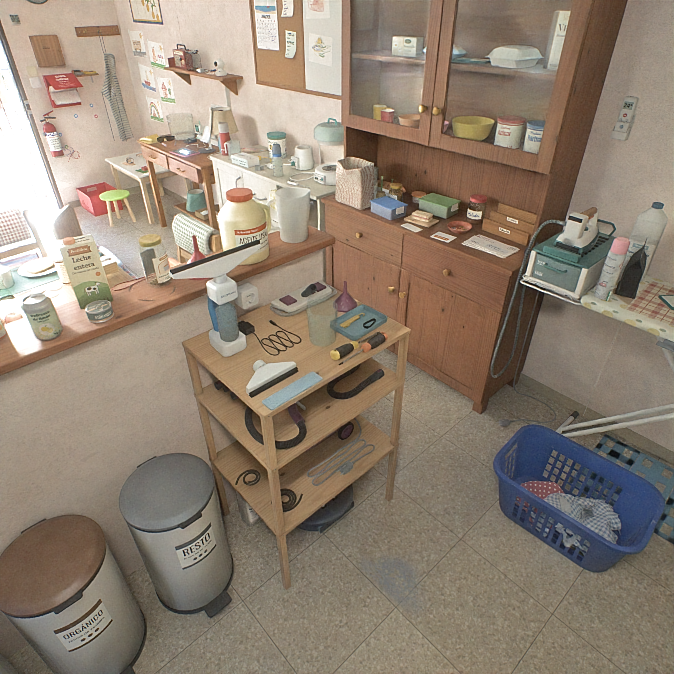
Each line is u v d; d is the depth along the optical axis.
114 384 1.466
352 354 1.505
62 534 1.406
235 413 1.606
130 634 1.572
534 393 2.708
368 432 1.991
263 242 1.605
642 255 1.813
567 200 2.133
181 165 3.753
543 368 2.624
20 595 1.271
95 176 5.096
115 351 1.421
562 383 2.573
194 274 1.307
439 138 2.202
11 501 1.399
